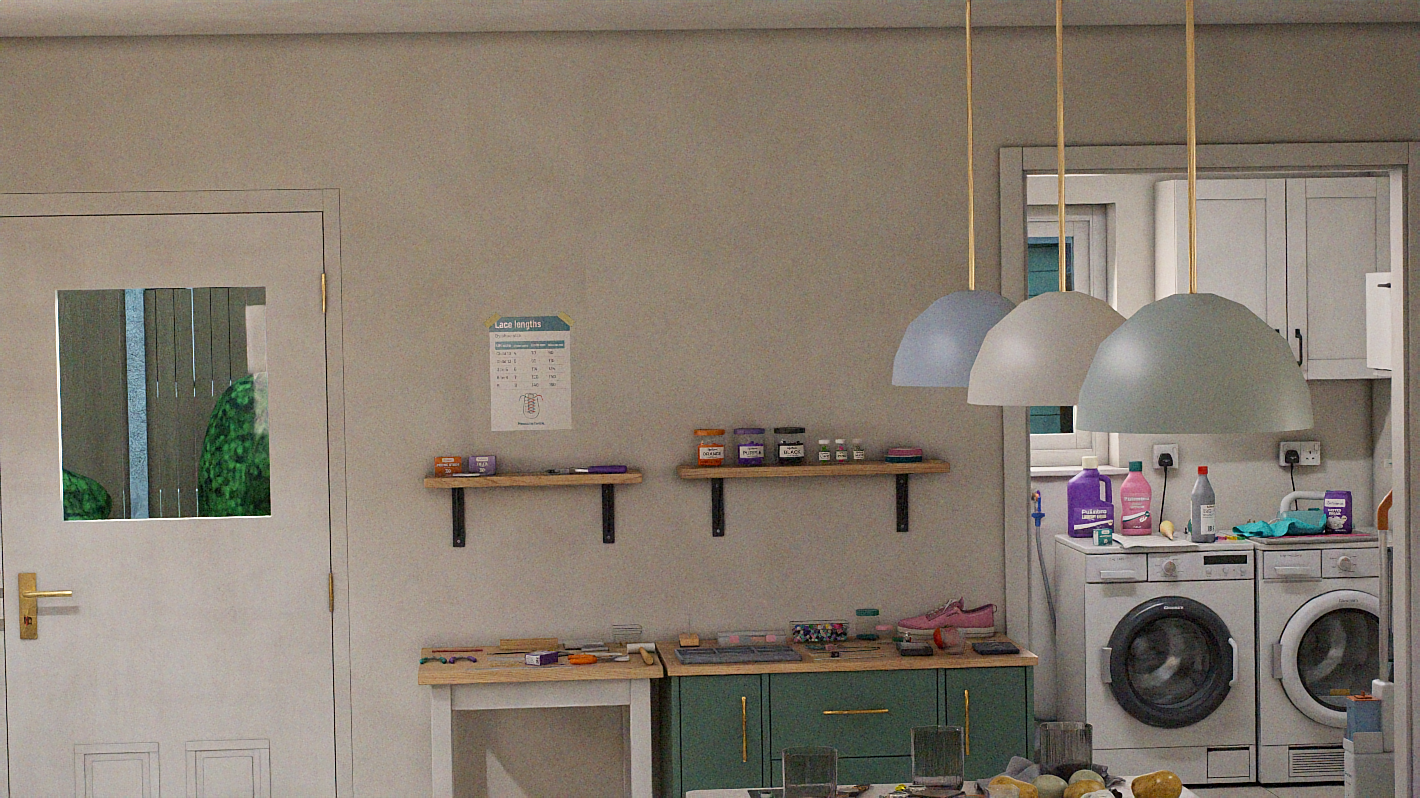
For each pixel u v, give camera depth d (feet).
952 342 16.737
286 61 24.245
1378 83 25.041
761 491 24.729
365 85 24.308
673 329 24.610
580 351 24.551
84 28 23.374
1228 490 34.454
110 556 24.287
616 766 24.719
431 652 24.153
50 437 24.205
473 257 24.442
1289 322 33.346
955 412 24.844
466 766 24.611
